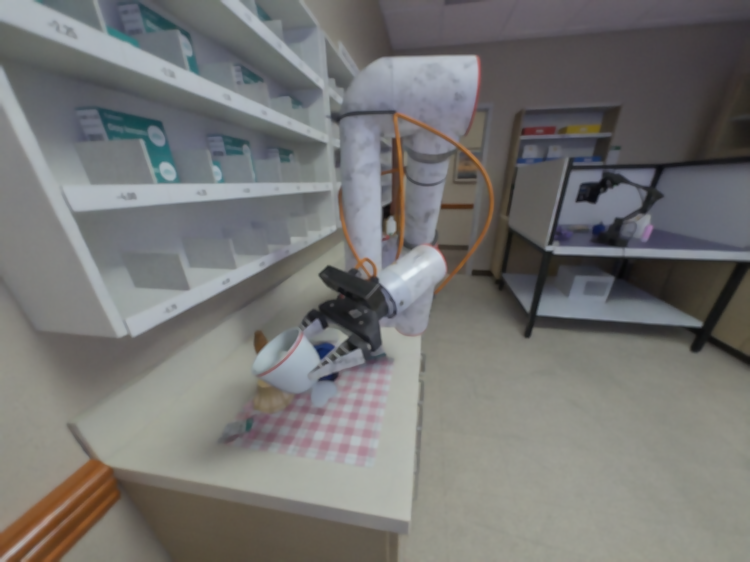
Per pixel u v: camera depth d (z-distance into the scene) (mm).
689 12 2354
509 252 3160
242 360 649
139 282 442
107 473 404
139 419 462
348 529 390
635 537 1031
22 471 338
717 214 2054
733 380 1825
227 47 602
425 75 414
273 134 786
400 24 2492
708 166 2148
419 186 575
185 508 449
